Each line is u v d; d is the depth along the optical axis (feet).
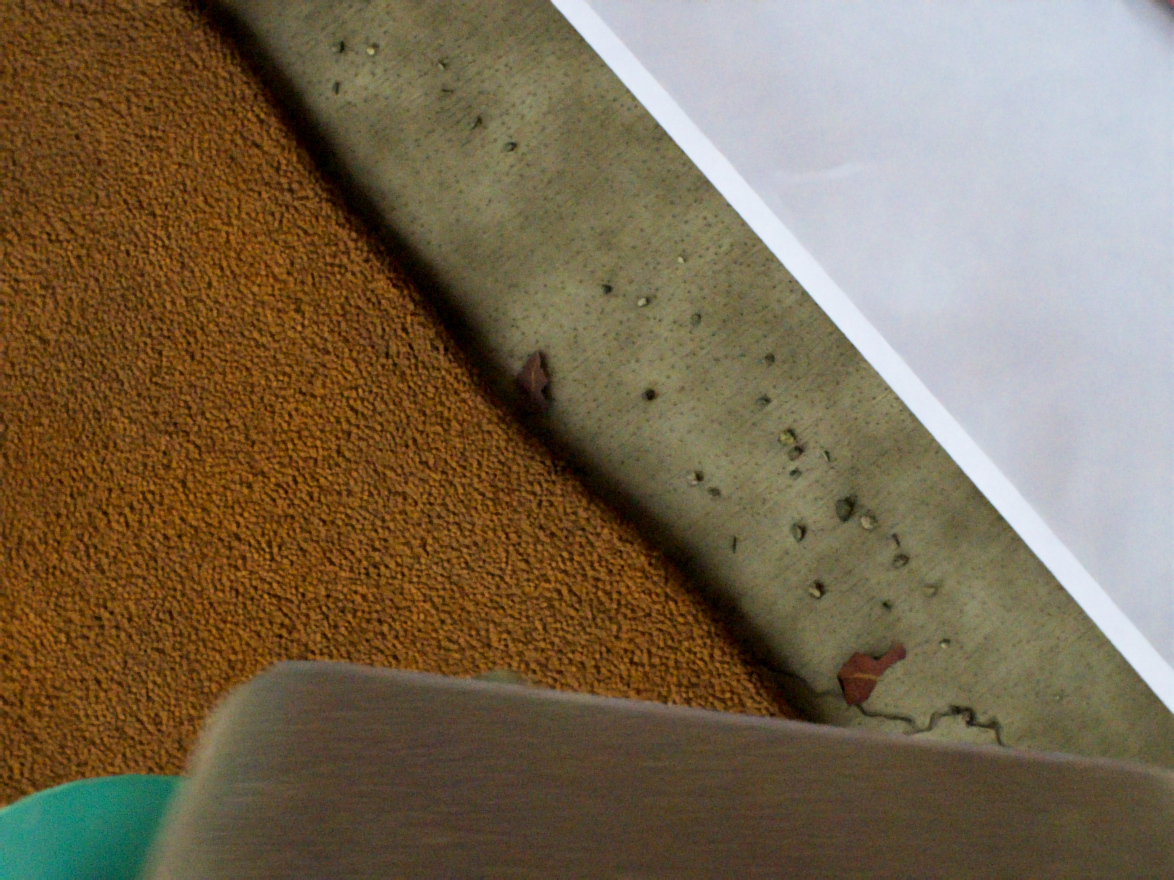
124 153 4.100
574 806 0.265
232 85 4.084
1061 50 3.903
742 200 3.936
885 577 3.774
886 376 3.840
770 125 3.952
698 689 3.747
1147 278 3.803
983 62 3.919
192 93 4.093
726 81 3.980
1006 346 3.815
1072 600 3.721
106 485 3.981
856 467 3.818
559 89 4.029
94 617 3.933
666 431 3.877
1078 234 3.835
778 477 3.833
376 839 0.252
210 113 4.080
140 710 3.891
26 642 3.945
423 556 3.869
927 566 3.767
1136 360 3.778
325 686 0.286
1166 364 3.769
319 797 0.259
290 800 0.258
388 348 3.942
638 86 4.006
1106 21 3.902
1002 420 3.791
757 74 3.974
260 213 4.027
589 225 3.970
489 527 3.853
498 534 3.848
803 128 3.942
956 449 3.797
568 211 3.981
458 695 0.289
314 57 4.110
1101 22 3.903
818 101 3.948
